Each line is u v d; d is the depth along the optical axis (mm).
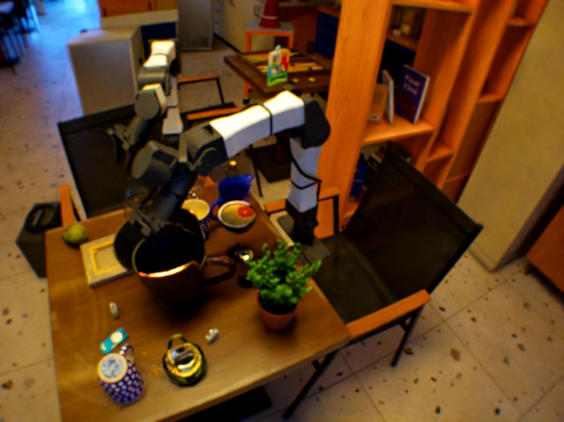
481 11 1347
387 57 2492
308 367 1495
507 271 1972
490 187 1826
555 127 1388
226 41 4836
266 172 2497
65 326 762
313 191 887
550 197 1649
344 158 1472
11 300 1583
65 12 6963
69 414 615
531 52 1382
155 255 695
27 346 1417
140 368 712
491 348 1581
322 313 855
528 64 1413
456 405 1368
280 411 1341
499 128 1667
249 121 644
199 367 706
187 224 814
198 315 826
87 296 832
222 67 4100
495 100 1627
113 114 1389
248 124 643
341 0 3312
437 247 1117
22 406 1222
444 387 1433
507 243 1805
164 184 638
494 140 1718
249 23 2977
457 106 1649
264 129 672
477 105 1582
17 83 3694
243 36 4098
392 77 2465
